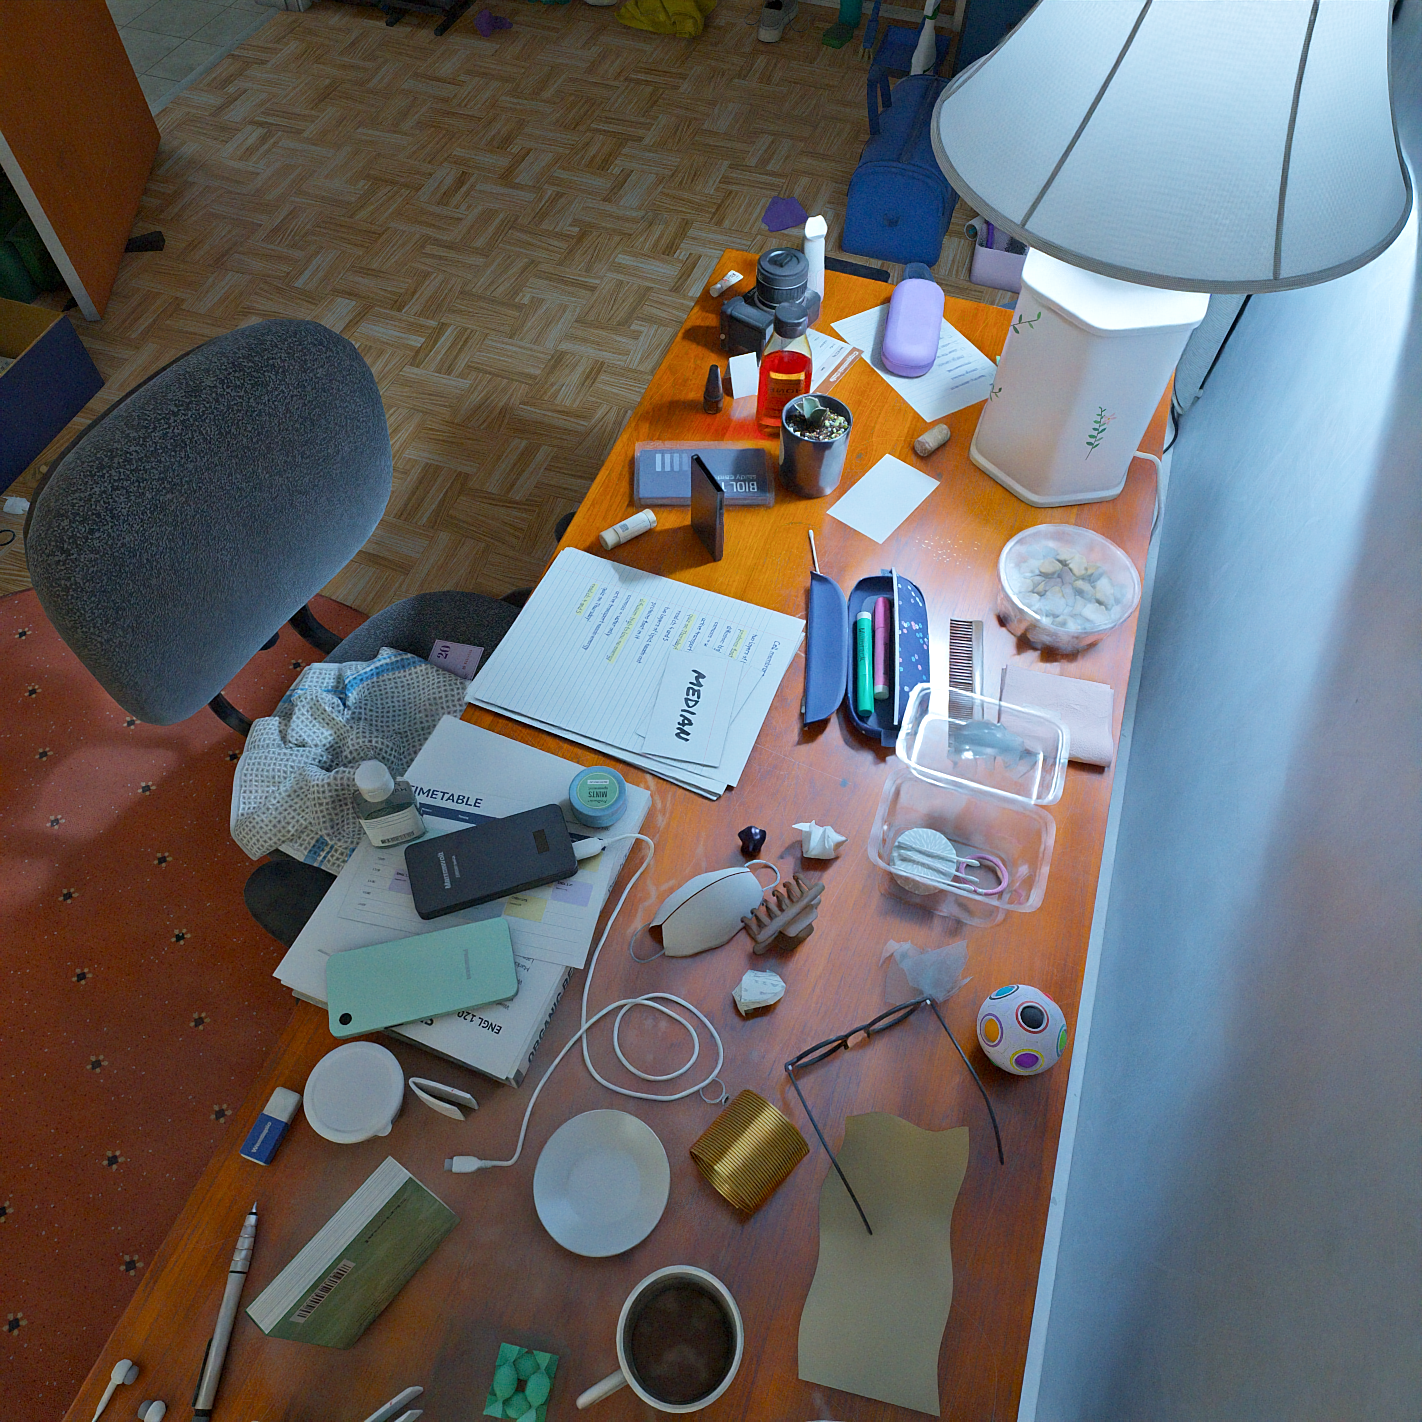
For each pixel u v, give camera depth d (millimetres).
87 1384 744
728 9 3469
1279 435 1165
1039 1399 1013
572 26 3388
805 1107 820
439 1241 790
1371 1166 580
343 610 2063
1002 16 2994
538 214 2815
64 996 1638
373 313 2575
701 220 2812
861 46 3317
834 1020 894
